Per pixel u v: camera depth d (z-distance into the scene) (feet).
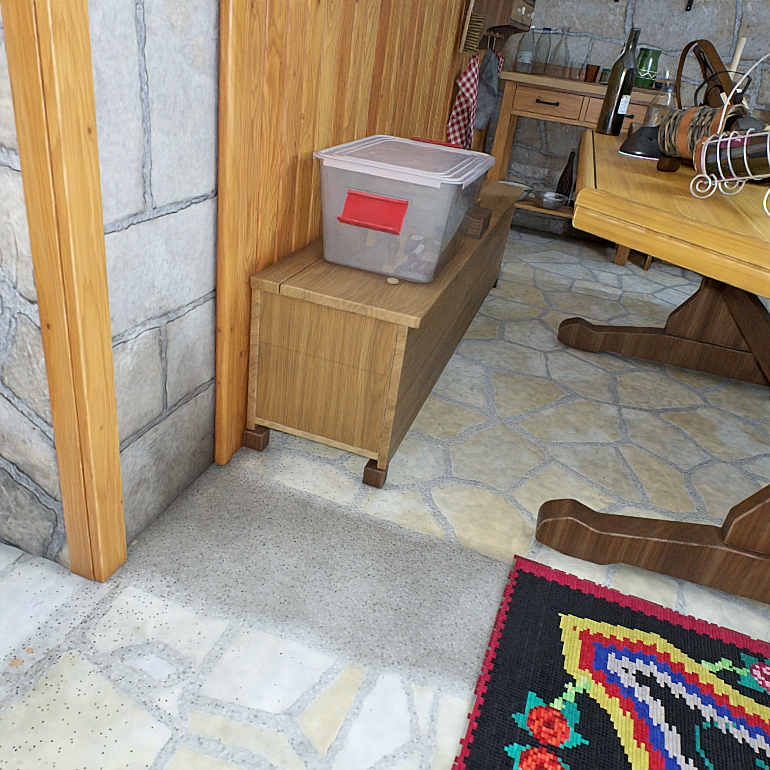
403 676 3.705
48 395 3.478
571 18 11.707
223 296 4.481
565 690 3.732
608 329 8.040
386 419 4.919
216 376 4.792
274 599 4.069
